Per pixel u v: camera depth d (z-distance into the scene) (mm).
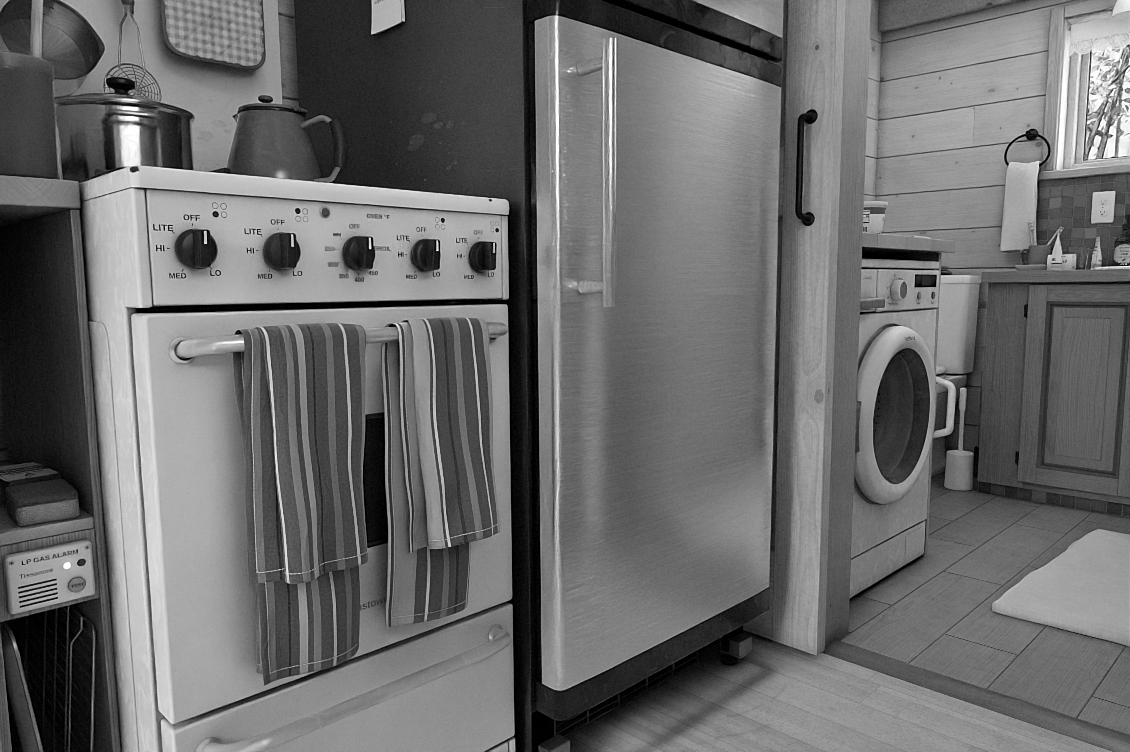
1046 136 3122
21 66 895
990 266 3321
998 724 1446
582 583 1231
